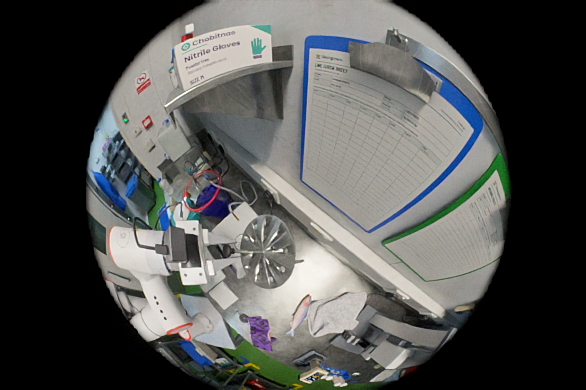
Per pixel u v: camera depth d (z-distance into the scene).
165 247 0.093
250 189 0.742
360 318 0.370
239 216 0.490
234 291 0.457
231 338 0.345
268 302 0.445
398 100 0.087
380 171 0.167
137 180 1.126
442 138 0.071
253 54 0.099
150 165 0.711
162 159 0.815
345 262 0.512
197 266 0.141
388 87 0.085
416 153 0.109
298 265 0.542
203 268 0.153
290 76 0.166
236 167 0.829
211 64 0.076
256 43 0.086
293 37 0.099
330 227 0.382
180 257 0.097
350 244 0.354
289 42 0.110
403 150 0.121
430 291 0.201
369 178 0.191
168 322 0.057
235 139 0.578
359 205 0.250
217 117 0.572
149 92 0.312
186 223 0.171
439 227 0.121
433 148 0.087
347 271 0.522
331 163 0.234
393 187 0.164
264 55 0.108
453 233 0.098
